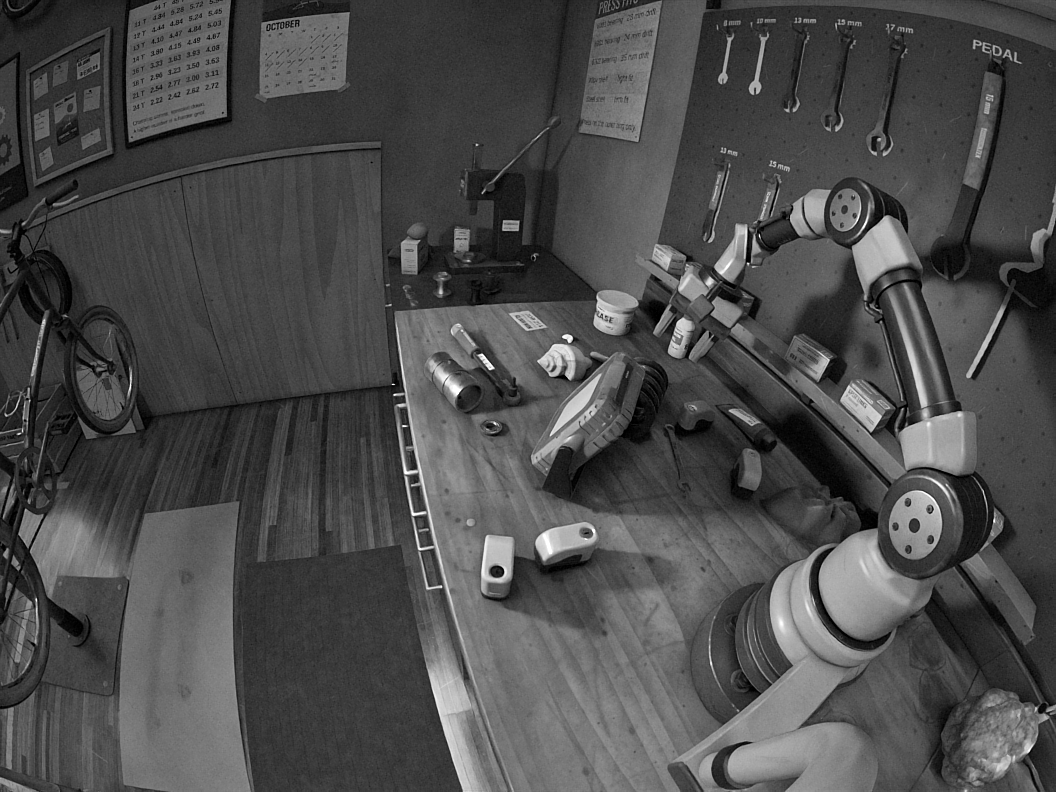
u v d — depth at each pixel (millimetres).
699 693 318
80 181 821
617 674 342
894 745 221
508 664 343
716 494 558
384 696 921
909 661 310
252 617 1008
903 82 320
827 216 279
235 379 1724
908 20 250
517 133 1543
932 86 277
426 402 652
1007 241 255
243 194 1260
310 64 1061
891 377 486
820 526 473
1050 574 188
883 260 223
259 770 621
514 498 518
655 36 832
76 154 737
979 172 257
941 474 165
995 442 311
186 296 1382
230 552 1172
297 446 1665
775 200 648
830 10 368
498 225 1363
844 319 561
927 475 173
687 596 420
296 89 1103
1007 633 241
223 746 635
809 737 98
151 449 1440
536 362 788
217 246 1332
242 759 628
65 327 681
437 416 628
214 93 953
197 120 985
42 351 580
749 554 472
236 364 1683
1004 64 144
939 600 370
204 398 1701
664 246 932
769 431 634
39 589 414
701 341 558
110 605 807
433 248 1536
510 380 729
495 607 393
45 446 545
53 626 600
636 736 287
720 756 153
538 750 274
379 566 1281
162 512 1202
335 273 1639
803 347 593
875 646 202
